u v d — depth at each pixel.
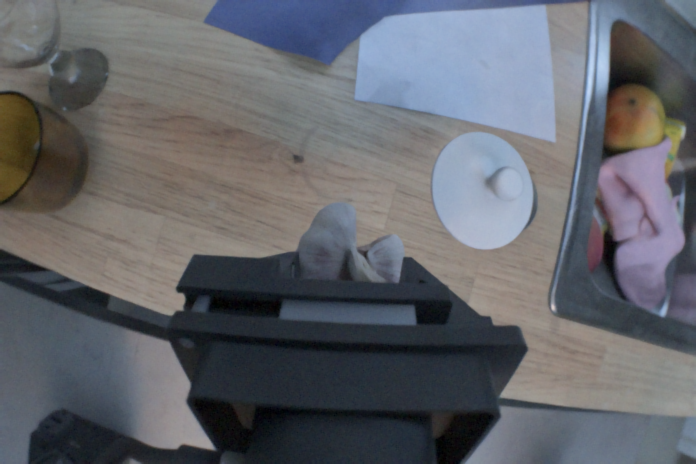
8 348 0.317
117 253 0.263
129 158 0.266
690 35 0.410
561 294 0.334
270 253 0.286
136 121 0.268
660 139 0.444
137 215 0.267
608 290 0.554
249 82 0.286
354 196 0.300
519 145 0.332
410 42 0.313
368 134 0.304
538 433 0.438
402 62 0.311
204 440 0.359
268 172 0.288
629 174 0.445
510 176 0.190
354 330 0.100
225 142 0.282
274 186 0.288
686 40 0.407
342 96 0.301
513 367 0.104
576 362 0.340
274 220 0.288
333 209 0.179
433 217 0.312
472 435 0.101
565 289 0.336
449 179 0.208
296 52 0.285
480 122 0.323
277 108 0.290
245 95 0.286
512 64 0.333
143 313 0.955
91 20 0.259
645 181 0.443
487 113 0.325
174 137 0.274
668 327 0.371
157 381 0.352
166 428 0.351
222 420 0.111
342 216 0.174
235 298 0.113
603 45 0.362
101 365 0.341
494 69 0.329
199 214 0.277
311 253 0.174
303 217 0.292
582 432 0.455
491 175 0.206
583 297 0.340
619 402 0.354
